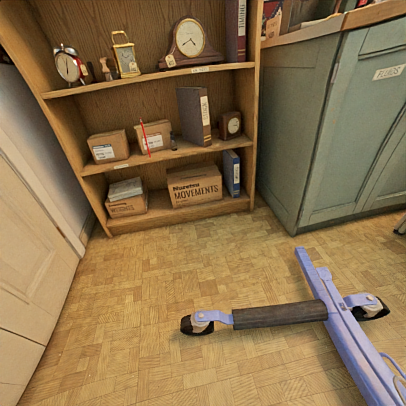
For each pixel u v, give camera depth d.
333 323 0.591
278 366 0.591
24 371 0.620
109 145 0.893
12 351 0.593
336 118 0.640
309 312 0.605
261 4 0.642
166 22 0.834
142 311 0.790
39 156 0.856
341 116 0.650
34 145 0.834
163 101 1.036
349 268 0.830
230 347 0.651
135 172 1.255
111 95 0.970
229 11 0.760
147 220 1.134
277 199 1.117
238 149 1.210
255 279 0.857
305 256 0.818
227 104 1.101
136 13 0.801
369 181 0.854
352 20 0.482
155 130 0.922
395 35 0.527
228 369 0.600
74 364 0.653
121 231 1.171
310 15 0.744
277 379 0.566
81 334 0.729
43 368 0.657
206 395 0.555
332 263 0.863
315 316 0.601
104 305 0.822
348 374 0.563
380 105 0.650
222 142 0.983
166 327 0.730
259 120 1.128
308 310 0.607
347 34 0.504
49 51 0.803
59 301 0.809
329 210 0.924
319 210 0.918
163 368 0.619
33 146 0.827
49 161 0.924
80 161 0.925
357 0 0.627
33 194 0.780
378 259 0.846
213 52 0.794
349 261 0.858
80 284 0.918
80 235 1.088
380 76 0.591
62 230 0.920
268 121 1.031
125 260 1.020
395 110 0.672
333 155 0.745
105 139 0.876
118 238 1.158
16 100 0.781
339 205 0.928
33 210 0.766
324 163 0.747
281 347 0.631
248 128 0.977
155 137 0.939
